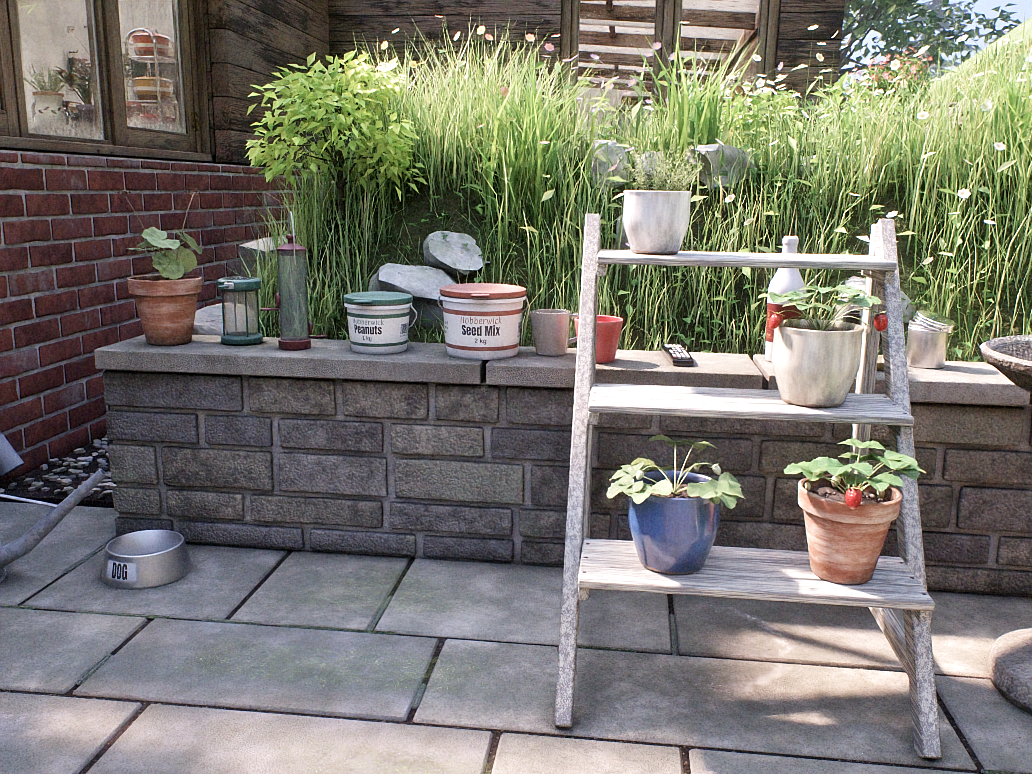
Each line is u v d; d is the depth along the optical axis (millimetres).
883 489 1348
